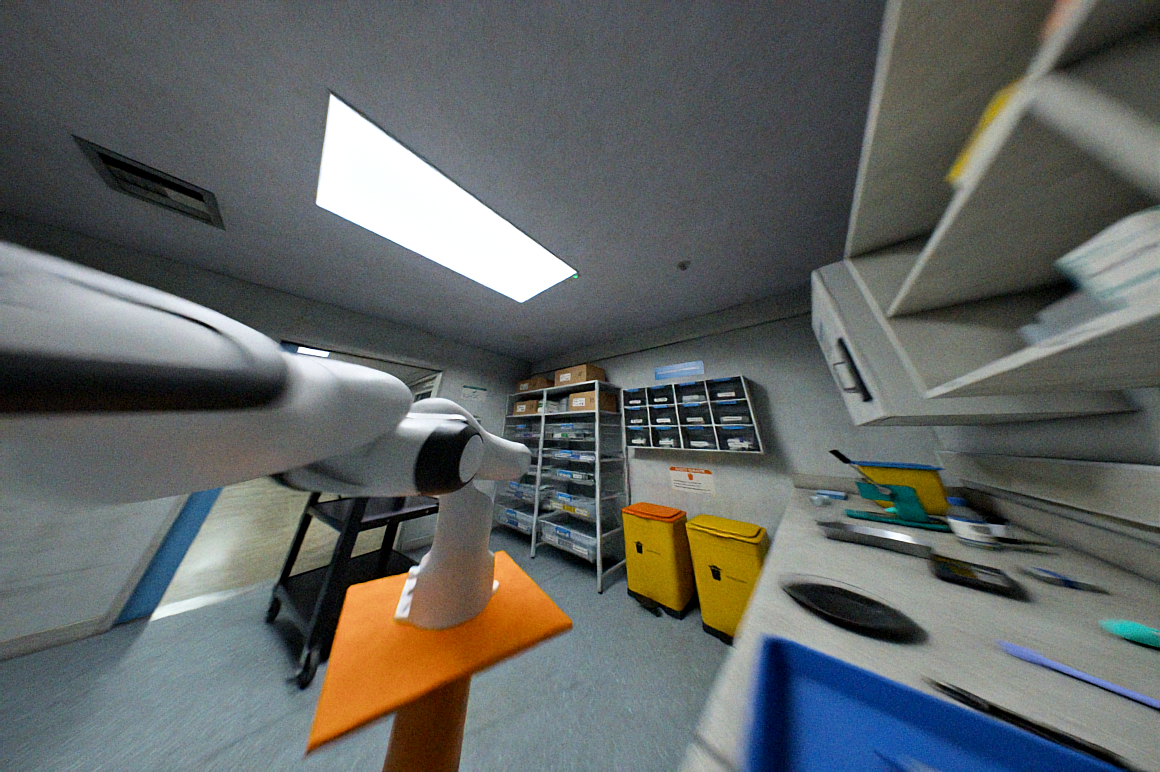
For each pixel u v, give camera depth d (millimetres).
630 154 960
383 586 526
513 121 866
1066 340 246
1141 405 441
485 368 3092
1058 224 350
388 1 631
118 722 833
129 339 71
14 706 874
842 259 1487
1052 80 206
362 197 1152
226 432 102
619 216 1230
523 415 2698
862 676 260
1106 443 514
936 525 785
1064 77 203
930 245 400
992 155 268
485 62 730
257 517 2814
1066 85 201
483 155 974
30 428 60
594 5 630
